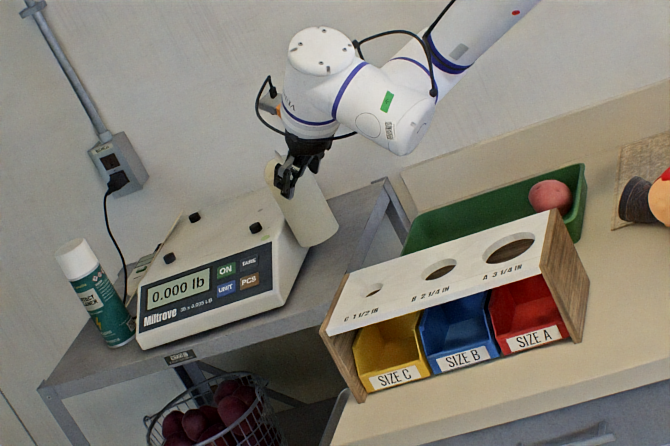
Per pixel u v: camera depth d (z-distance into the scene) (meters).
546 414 1.938
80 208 2.843
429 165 2.587
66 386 2.472
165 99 2.674
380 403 2.052
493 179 2.570
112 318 2.483
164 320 2.377
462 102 2.532
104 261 2.893
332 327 2.027
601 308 1.997
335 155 2.645
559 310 1.921
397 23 2.488
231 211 2.576
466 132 2.558
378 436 1.975
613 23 2.390
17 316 3.022
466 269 1.993
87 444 2.524
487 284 1.929
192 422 2.595
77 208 2.845
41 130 2.775
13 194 2.867
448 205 2.466
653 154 2.368
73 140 2.768
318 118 2.128
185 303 2.374
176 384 3.005
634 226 2.175
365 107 2.044
